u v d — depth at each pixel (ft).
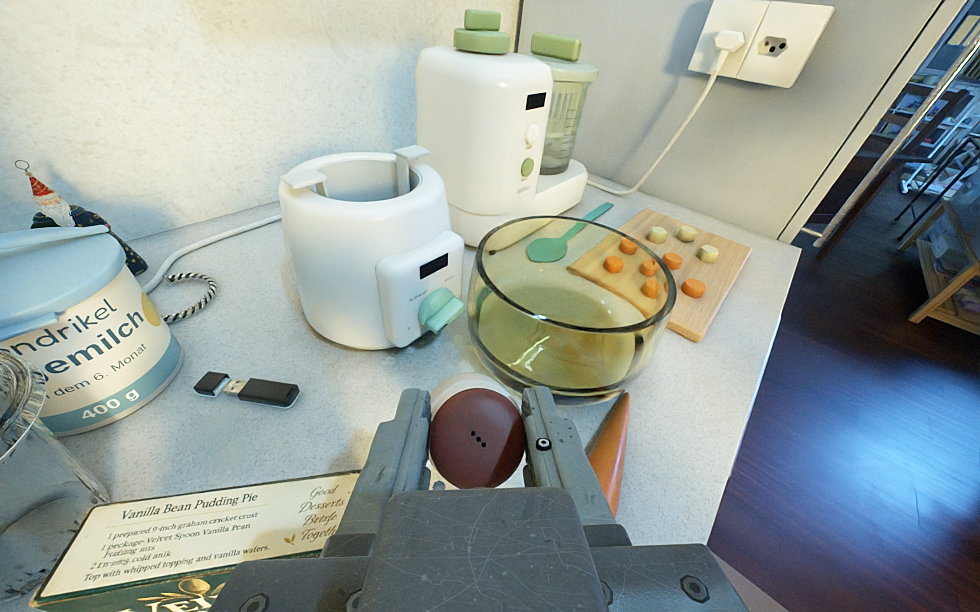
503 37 1.222
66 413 0.788
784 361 5.480
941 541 3.680
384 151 2.085
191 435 0.855
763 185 1.884
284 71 1.531
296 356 1.060
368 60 1.773
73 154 1.195
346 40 1.655
